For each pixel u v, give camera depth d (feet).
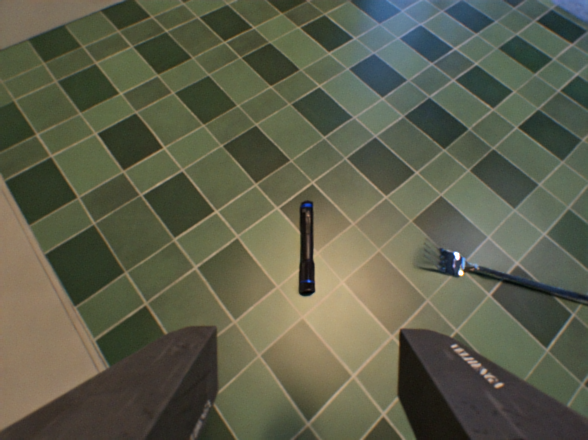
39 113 1.304
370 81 1.476
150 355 0.303
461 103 1.450
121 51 1.470
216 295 1.045
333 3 1.695
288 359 0.978
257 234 1.139
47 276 1.033
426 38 1.620
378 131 1.359
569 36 1.687
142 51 1.477
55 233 1.102
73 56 1.442
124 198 1.169
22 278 1.027
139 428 0.211
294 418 0.916
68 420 0.220
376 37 1.603
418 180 1.269
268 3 1.667
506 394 0.246
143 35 1.521
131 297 1.028
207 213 1.162
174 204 1.170
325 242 1.141
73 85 1.373
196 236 1.124
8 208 1.121
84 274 1.050
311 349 0.993
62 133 1.270
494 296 1.093
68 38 1.486
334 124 1.362
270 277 1.079
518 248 1.171
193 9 1.616
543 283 1.097
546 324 1.063
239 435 0.892
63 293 1.015
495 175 1.298
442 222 1.198
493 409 0.229
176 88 1.397
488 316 1.064
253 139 1.308
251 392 0.937
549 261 1.157
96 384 0.260
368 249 1.139
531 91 1.505
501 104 1.461
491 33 1.663
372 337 1.017
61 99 1.339
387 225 1.181
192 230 1.133
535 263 1.151
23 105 1.316
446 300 1.079
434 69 1.531
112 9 1.584
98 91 1.367
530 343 1.036
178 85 1.405
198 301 1.034
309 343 1.000
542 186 1.288
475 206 1.234
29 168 1.199
